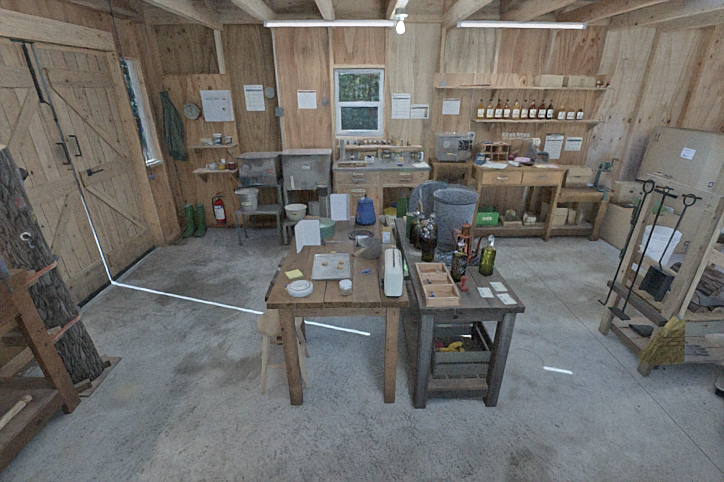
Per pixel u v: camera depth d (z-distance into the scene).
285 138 4.227
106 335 2.563
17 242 1.694
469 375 1.994
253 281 3.296
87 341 2.086
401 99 4.093
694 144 3.515
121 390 2.089
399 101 4.102
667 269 2.041
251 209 3.914
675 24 3.586
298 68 3.932
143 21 3.598
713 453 1.698
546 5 2.768
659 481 1.581
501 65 3.963
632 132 4.223
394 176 3.791
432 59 3.924
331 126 4.205
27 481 1.581
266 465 1.672
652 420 1.883
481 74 3.908
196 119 4.013
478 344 2.202
